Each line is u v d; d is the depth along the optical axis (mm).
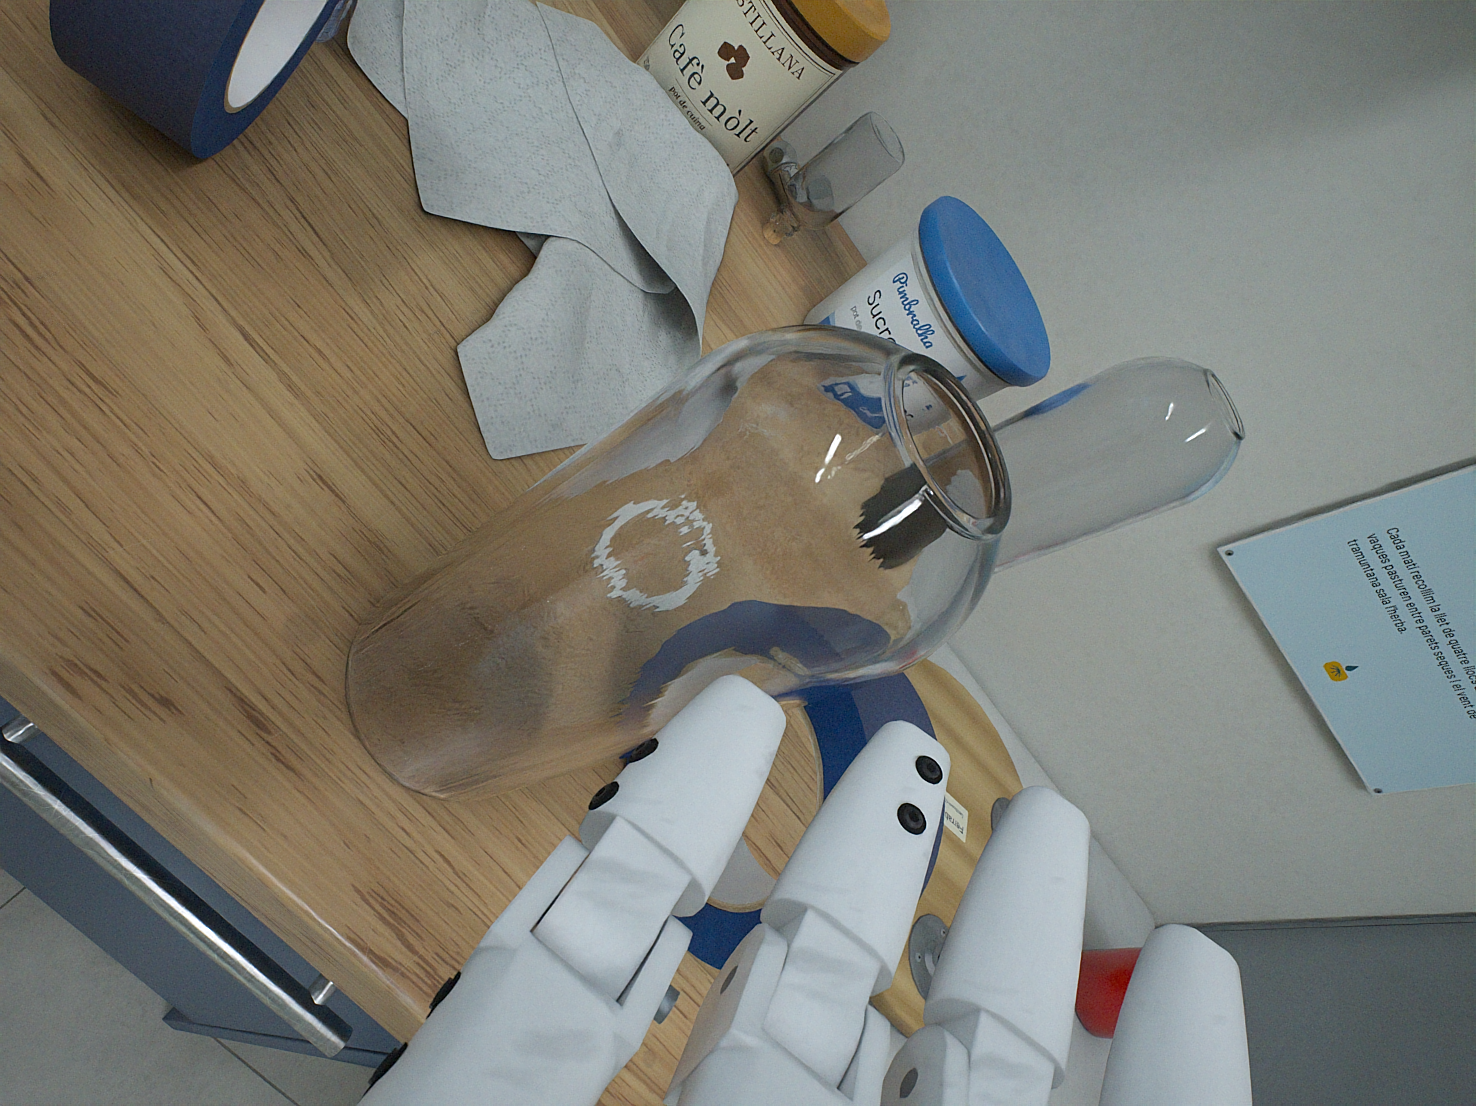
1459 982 734
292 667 246
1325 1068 747
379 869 242
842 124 613
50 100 257
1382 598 633
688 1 465
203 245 275
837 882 79
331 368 291
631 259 422
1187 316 589
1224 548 663
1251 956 865
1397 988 760
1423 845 754
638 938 66
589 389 370
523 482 332
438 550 294
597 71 439
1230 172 532
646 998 62
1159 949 93
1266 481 631
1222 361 596
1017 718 872
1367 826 767
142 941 624
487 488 319
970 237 496
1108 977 744
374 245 324
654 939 67
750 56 446
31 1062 797
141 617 223
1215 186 540
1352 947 811
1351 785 750
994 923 86
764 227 551
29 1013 808
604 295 388
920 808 89
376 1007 249
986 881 92
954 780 714
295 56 301
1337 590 644
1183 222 558
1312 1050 764
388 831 247
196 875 423
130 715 214
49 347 232
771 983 70
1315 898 842
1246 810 815
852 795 89
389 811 250
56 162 251
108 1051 837
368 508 281
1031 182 583
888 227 642
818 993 72
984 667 852
